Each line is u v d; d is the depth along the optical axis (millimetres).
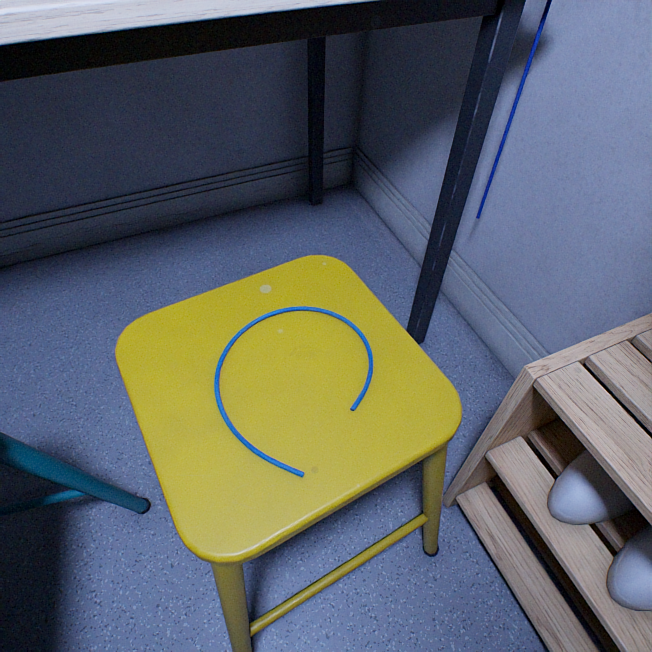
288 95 1236
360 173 1439
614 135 672
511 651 712
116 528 813
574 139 735
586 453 608
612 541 589
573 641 664
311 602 748
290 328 522
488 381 1034
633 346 587
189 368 484
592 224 753
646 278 695
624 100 643
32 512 826
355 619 735
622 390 505
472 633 727
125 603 740
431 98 1034
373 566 785
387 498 860
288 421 448
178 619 728
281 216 1396
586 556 571
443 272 919
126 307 1146
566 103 728
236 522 386
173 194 1290
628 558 534
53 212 1190
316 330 522
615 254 731
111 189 1219
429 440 439
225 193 1351
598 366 526
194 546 374
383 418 453
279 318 531
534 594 702
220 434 437
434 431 445
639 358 533
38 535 801
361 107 1341
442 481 579
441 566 788
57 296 1163
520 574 720
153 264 1247
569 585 711
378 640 718
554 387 505
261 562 785
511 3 559
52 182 1143
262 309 540
